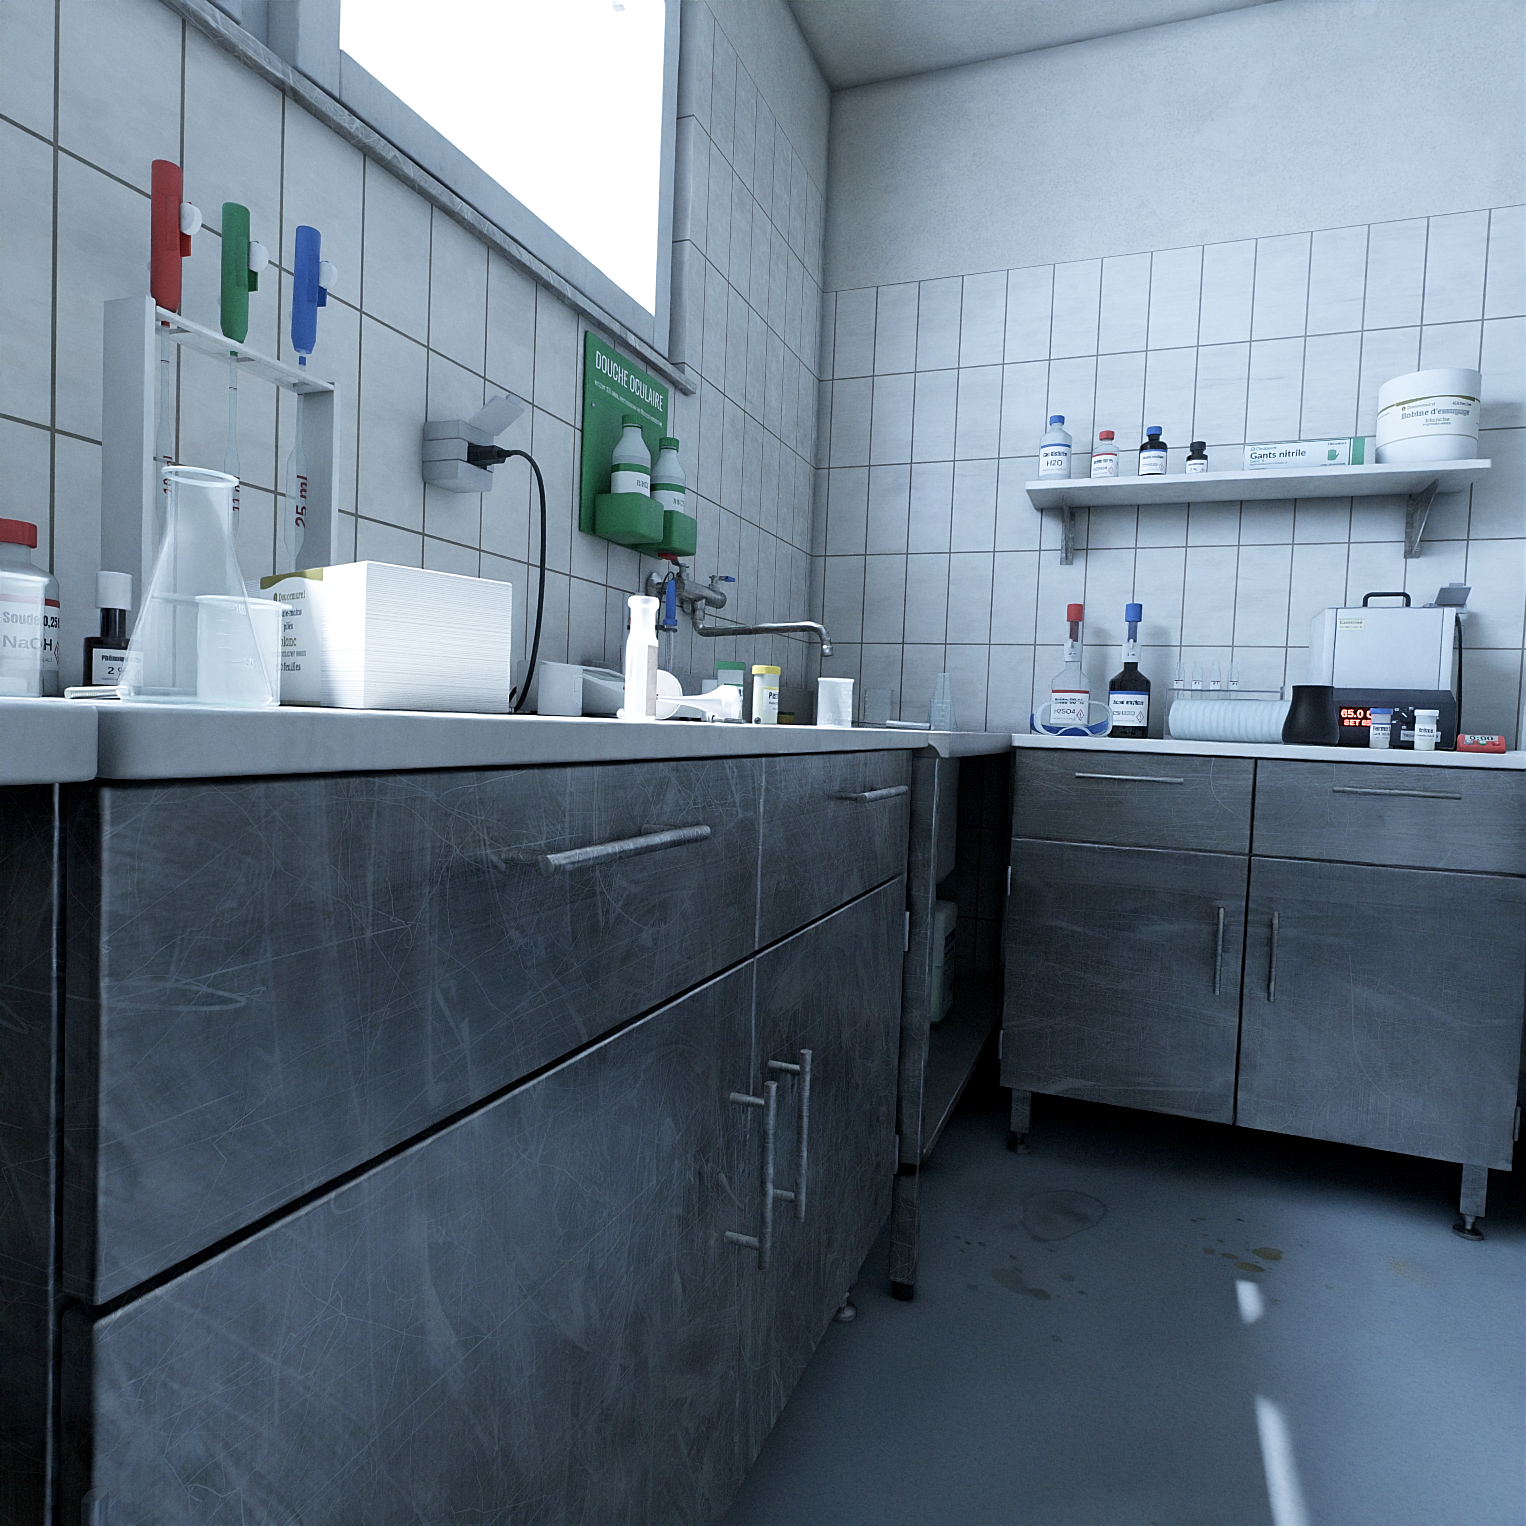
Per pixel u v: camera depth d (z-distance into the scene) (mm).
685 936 771
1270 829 1868
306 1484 435
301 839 414
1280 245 2370
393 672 664
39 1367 350
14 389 845
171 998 362
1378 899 1806
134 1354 355
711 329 2122
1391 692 2058
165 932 358
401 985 475
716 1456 889
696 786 775
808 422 2729
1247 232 2395
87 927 338
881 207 2721
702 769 784
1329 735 1856
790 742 907
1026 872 2034
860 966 1266
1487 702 2241
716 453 2178
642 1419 744
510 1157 567
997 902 2650
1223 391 2423
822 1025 1124
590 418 1680
